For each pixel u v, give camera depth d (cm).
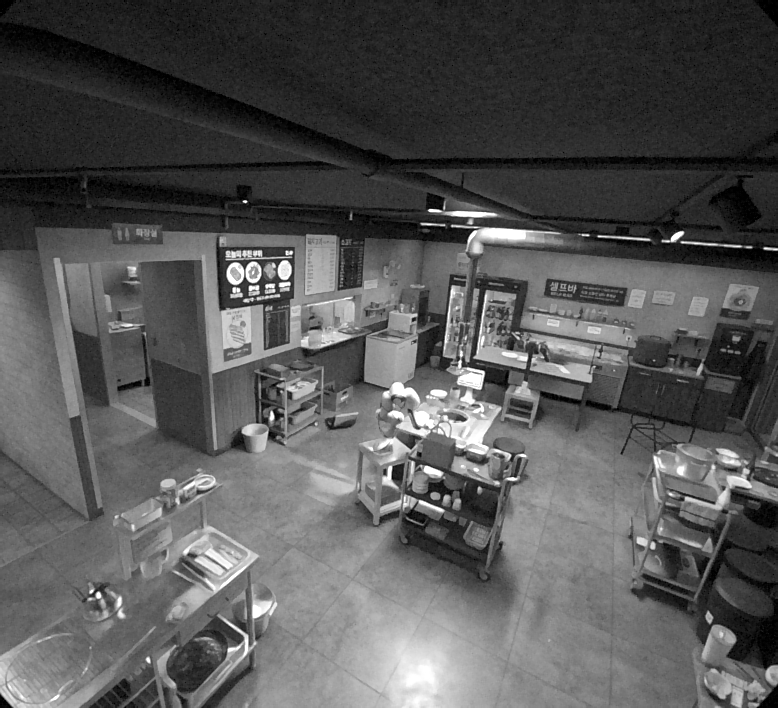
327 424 548.3
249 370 472.6
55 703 138.3
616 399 646.8
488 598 298.4
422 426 352.8
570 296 708.1
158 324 447.5
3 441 414.3
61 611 260.9
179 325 428.2
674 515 304.5
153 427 503.5
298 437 508.7
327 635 261.8
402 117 78.4
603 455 518.6
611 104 61.8
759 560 291.1
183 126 98.9
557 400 692.0
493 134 85.8
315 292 549.4
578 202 204.8
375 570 316.5
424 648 258.0
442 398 479.5
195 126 98.1
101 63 40.4
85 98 78.9
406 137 94.8
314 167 99.6
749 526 397.5
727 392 590.7
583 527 381.9
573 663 254.4
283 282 482.8
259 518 363.0
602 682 243.7
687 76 49.4
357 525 364.3
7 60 34.2
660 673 250.5
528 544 355.6
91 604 170.1
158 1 41.1
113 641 163.8
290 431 488.3
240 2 40.6
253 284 442.2
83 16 44.7
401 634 266.2
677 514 303.3
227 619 266.8
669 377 613.3
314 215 514.4
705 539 284.5
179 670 213.3
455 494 321.6
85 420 322.4
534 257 725.4
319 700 224.1
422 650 256.6
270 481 417.0
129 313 629.3
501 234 359.8
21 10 41.6
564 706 229.3
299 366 507.4
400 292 776.5
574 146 90.2
